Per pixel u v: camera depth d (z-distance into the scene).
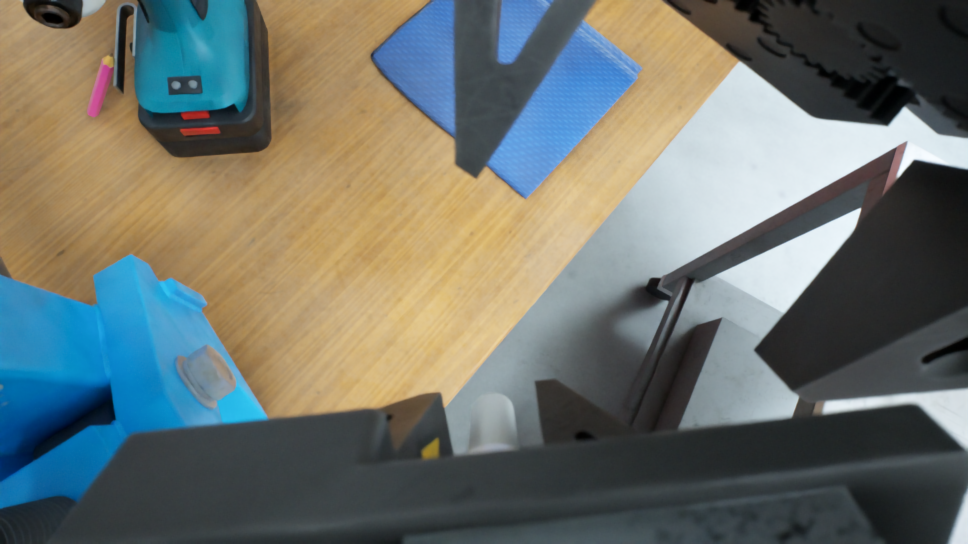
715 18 0.105
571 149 0.441
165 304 0.246
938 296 0.080
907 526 0.052
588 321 1.344
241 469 0.058
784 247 1.459
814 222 0.819
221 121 0.365
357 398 0.376
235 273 0.386
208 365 0.211
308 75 0.430
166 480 0.058
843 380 0.090
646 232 1.420
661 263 1.404
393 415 0.091
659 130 0.456
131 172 0.394
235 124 0.368
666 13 0.486
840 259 0.103
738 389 1.014
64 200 0.384
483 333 0.397
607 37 0.472
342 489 0.054
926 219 0.090
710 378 1.013
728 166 1.498
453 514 0.050
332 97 0.427
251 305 0.382
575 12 0.077
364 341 0.386
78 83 0.406
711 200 1.466
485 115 0.082
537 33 0.078
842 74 0.091
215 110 0.367
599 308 1.355
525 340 1.314
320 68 0.432
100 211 0.385
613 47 0.466
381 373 0.382
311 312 0.386
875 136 1.585
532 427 1.267
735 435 0.054
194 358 0.212
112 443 0.171
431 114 0.431
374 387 0.379
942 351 0.085
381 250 0.403
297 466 0.058
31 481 0.162
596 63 0.458
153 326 0.214
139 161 0.397
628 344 1.342
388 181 0.416
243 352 0.374
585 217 0.429
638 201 1.439
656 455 0.053
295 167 0.410
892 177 0.646
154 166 0.397
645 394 1.095
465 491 0.052
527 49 0.079
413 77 0.434
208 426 0.065
